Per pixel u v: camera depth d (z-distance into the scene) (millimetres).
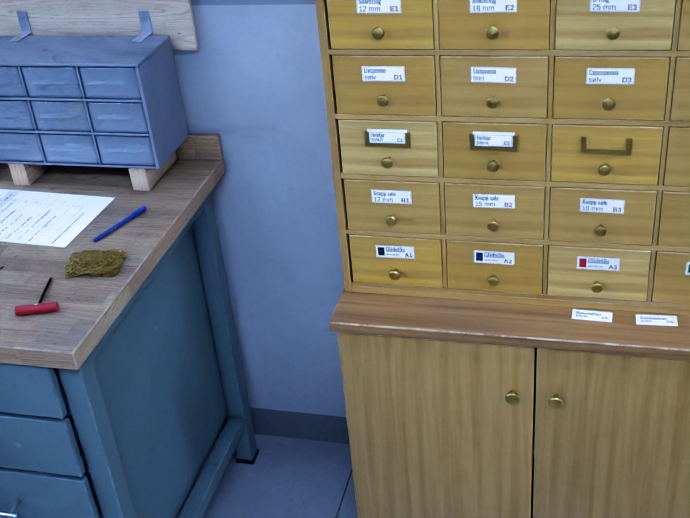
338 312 1929
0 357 1674
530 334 1814
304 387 2604
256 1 2043
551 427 1922
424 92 1710
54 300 1769
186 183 2133
